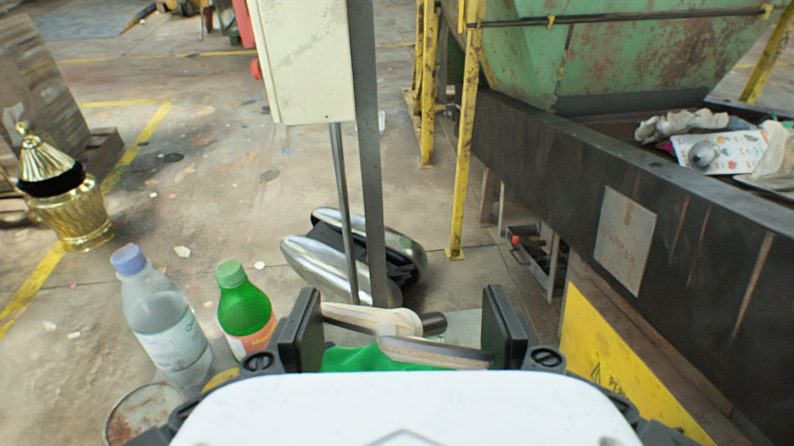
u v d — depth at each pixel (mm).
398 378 100
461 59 2627
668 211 810
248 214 2220
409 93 3378
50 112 2231
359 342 586
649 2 1294
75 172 1844
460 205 1763
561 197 1236
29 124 2090
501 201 1784
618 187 960
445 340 587
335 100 741
